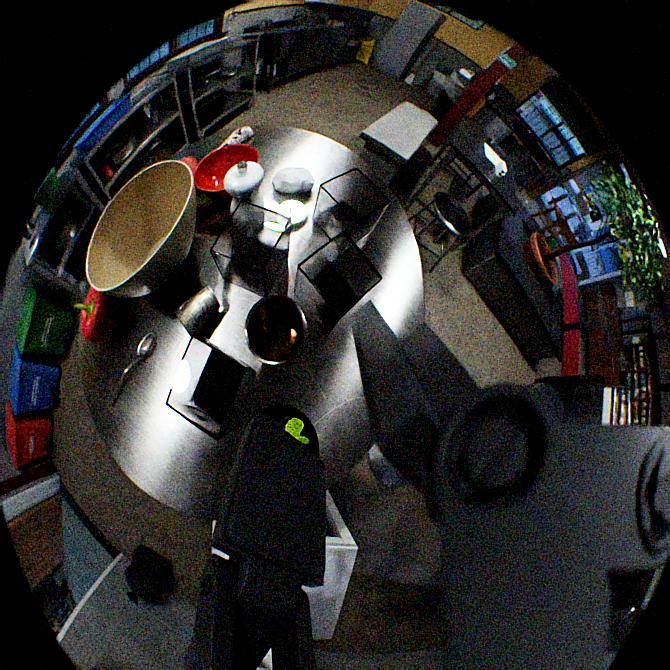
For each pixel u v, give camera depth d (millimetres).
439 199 1042
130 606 618
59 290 561
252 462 55
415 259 364
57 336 580
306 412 317
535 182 1976
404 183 1495
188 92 475
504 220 1259
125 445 238
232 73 536
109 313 188
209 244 272
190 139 956
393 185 1465
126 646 337
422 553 1553
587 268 3009
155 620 703
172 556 1056
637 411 1793
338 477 330
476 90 666
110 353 226
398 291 354
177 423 267
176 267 214
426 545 1561
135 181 131
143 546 949
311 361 318
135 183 134
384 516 1452
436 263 1429
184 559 1082
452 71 935
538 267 1327
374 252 343
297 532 54
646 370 1488
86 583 650
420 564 1554
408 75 1517
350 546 502
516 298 1445
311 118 1257
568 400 1428
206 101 786
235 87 914
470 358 1644
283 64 827
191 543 1105
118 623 422
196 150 242
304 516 59
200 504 275
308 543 55
